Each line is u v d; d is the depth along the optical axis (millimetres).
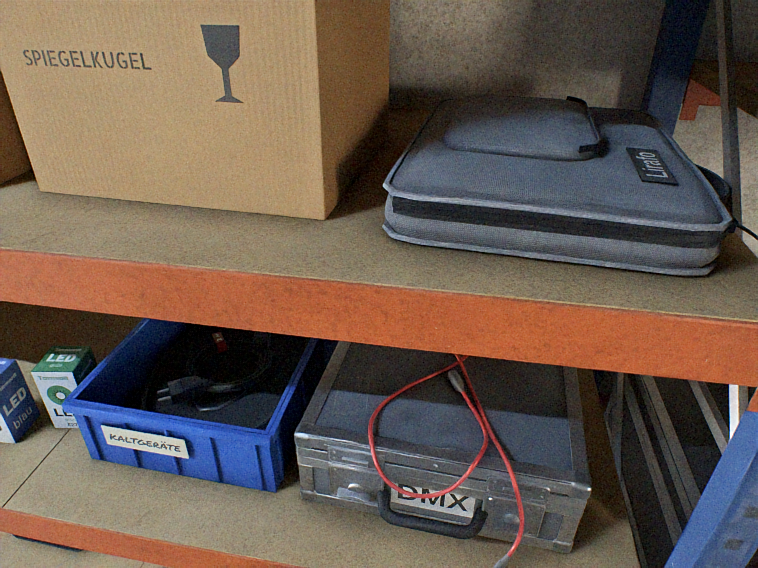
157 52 485
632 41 828
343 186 584
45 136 560
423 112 909
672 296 419
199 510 739
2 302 1180
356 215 547
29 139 566
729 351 406
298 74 466
